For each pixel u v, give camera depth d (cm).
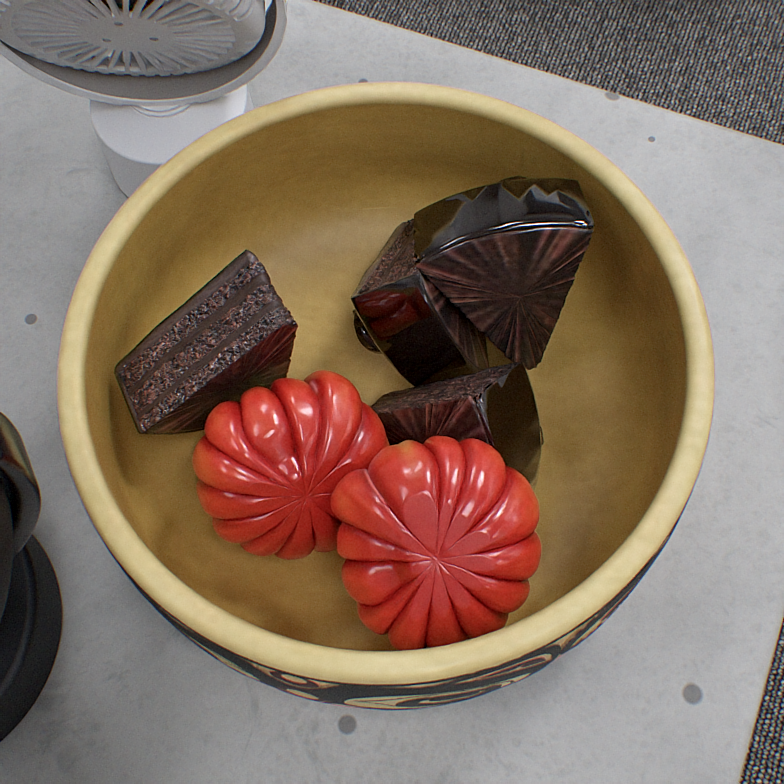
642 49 160.5
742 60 159.2
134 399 50.2
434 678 40.9
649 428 53.0
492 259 49.3
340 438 47.4
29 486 41.5
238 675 53.1
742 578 54.4
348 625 51.4
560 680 52.6
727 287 61.1
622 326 55.4
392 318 51.2
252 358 48.5
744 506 55.9
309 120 52.3
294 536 48.5
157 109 58.5
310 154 55.3
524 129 50.9
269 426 46.9
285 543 49.1
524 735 51.6
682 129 65.5
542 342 53.2
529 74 67.5
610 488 53.2
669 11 163.3
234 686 52.9
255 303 47.7
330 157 56.1
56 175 65.3
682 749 51.2
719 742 51.3
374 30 69.2
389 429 51.8
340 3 165.6
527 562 44.2
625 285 54.1
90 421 46.2
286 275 59.2
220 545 53.1
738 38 160.9
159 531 52.0
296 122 52.1
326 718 52.2
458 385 50.1
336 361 58.1
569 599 41.7
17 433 41.9
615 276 54.7
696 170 64.3
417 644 44.2
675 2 163.9
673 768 50.9
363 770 51.2
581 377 56.3
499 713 52.1
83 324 47.1
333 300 59.2
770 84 157.3
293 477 47.1
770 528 55.4
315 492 47.8
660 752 51.2
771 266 61.5
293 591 52.3
